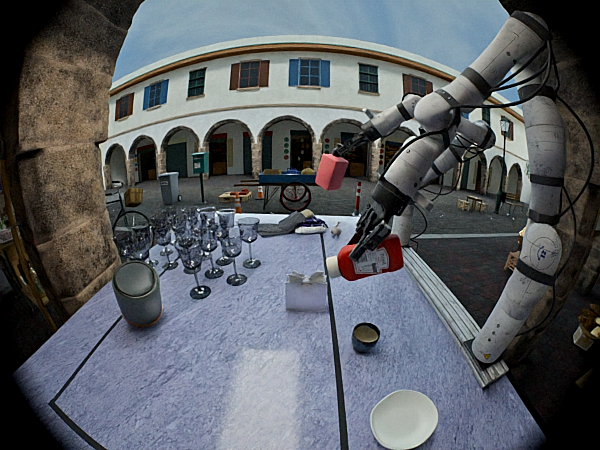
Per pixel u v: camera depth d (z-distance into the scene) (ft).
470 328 1.206
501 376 0.681
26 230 0.807
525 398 0.401
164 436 0.490
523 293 0.645
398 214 1.174
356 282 2.228
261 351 1.324
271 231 3.539
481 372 0.770
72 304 1.329
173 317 1.515
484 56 0.541
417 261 2.440
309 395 0.978
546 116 0.392
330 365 1.215
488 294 4.954
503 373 0.656
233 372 1.107
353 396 0.950
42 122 0.696
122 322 1.254
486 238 9.893
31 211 0.803
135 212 6.981
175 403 0.748
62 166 1.188
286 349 1.359
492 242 9.237
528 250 0.638
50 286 1.092
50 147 0.920
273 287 2.129
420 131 1.140
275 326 1.592
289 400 0.938
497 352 0.747
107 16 0.786
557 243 0.450
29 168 0.694
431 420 0.598
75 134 1.289
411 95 1.658
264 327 1.572
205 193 20.876
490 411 0.485
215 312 1.681
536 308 1.881
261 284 2.169
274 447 0.605
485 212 17.065
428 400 0.727
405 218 2.734
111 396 0.559
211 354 1.226
